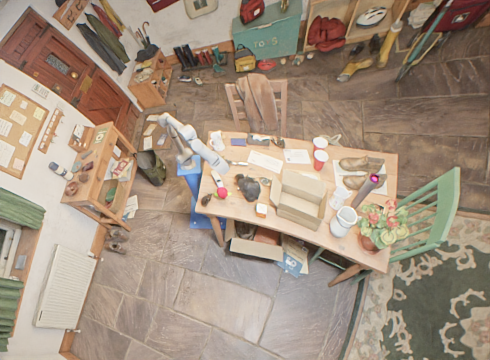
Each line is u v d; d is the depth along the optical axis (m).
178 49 0.935
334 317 0.785
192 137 0.633
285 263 1.073
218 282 1.540
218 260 1.530
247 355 1.356
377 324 0.470
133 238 2.153
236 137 0.727
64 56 1.005
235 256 1.416
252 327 1.333
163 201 1.872
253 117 0.590
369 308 0.522
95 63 1.182
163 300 1.922
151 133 1.856
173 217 1.813
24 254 1.963
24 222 1.632
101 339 2.447
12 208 1.503
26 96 1.095
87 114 1.546
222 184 0.859
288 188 0.562
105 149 1.497
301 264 0.967
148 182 1.977
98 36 0.861
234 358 1.436
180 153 0.939
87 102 1.461
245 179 0.667
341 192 0.327
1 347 2.024
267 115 0.512
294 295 1.057
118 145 1.980
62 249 1.969
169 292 1.876
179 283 1.803
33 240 1.865
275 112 0.454
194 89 1.281
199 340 1.665
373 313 0.496
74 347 2.752
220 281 1.527
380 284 0.432
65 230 2.033
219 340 1.537
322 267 0.839
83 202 1.740
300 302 1.020
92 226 2.242
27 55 0.844
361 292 0.572
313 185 0.417
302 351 1.005
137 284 2.128
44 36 0.752
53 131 1.427
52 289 2.097
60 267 2.051
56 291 2.135
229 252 1.452
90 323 2.573
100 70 1.269
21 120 1.214
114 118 1.772
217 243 1.523
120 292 2.278
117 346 2.290
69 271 2.142
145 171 1.714
